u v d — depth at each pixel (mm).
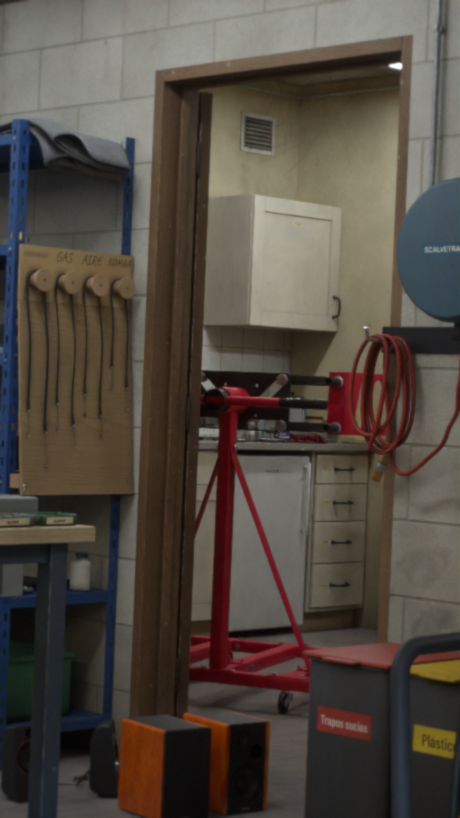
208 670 6658
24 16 6062
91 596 5607
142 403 5617
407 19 4919
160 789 4791
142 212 5637
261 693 6983
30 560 3356
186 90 5637
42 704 3388
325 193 9358
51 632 3386
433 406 4827
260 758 4980
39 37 6005
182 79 5531
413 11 4905
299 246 9070
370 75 9088
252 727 4962
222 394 6532
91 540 3394
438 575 4802
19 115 6069
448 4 4823
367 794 4412
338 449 8890
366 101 9180
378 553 9057
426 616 4827
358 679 4440
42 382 5390
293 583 8746
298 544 8761
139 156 5652
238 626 8495
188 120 5647
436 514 4812
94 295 5543
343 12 5080
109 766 5066
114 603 5670
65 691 5629
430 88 4859
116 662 5672
